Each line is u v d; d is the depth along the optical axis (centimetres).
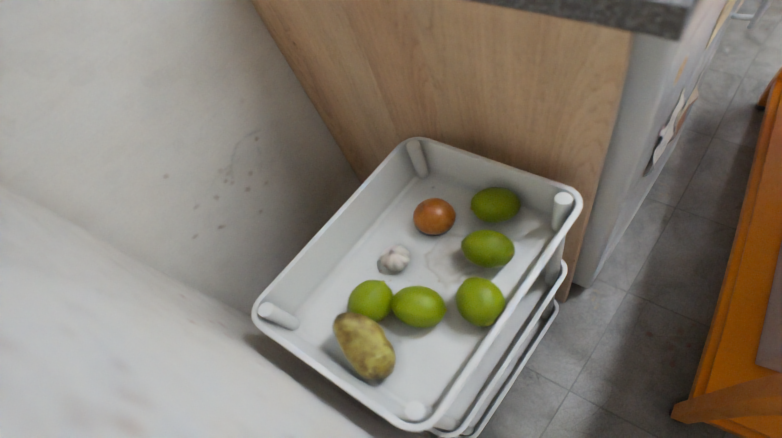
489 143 69.5
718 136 129.4
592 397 100.6
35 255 34.4
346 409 61.5
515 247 65.3
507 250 59.9
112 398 19.6
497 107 60.9
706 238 114.2
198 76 72.0
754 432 79.7
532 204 66.7
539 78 52.0
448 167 71.8
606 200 73.8
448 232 69.0
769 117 113.9
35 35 52.8
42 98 56.1
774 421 79.1
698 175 124.2
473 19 49.9
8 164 56.4
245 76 78.9
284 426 33.7
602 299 112.0
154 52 64.7
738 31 149.5
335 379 52.7
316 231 116.1
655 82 49.2
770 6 152.3
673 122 77.5
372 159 102.0
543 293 85.7
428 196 73.5
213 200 85.9
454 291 63.7
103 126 63.9
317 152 102.4
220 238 91.7
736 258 96.9
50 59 54.8
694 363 99.4
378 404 50.5
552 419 100.1
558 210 59.7
